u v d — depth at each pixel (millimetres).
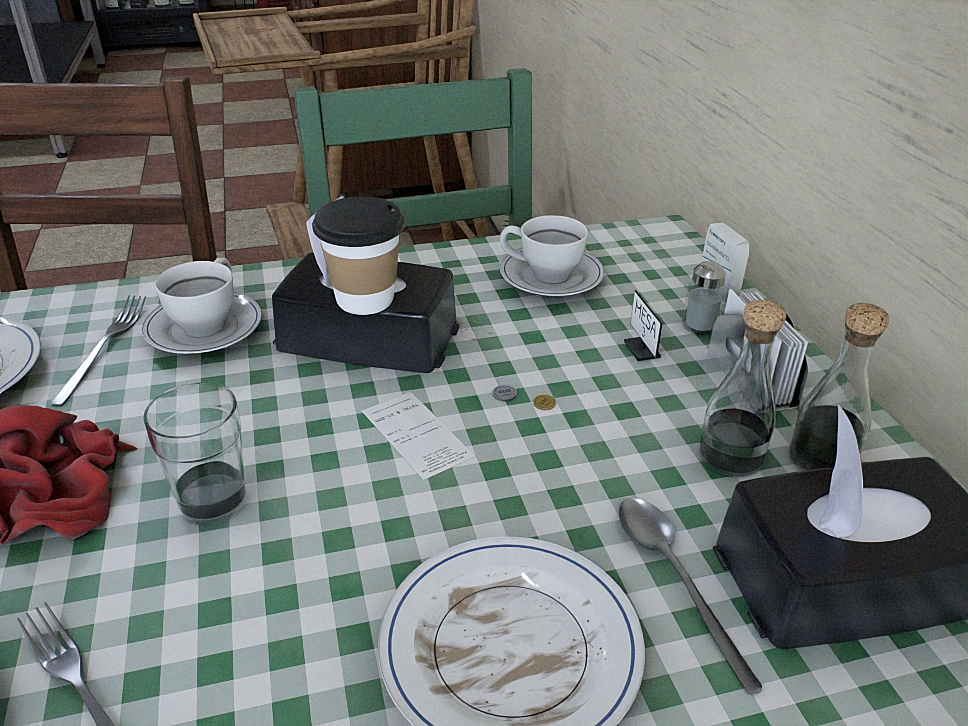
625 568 677
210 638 619
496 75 2389
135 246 2717
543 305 1007
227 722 565
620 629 608
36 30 4010
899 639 623
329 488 749
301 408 842
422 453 788
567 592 641
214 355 916
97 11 4379
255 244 2735
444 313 908
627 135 1569
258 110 3795
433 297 883
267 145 3449
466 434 811
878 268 950
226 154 3363
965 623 636
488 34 2412
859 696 585
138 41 4541
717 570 676
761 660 608
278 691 584
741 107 1179
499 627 620
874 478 662
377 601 648
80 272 2575
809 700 582
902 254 910
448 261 1094
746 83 1158
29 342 901
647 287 1043
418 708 555
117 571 670
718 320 892
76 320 971
